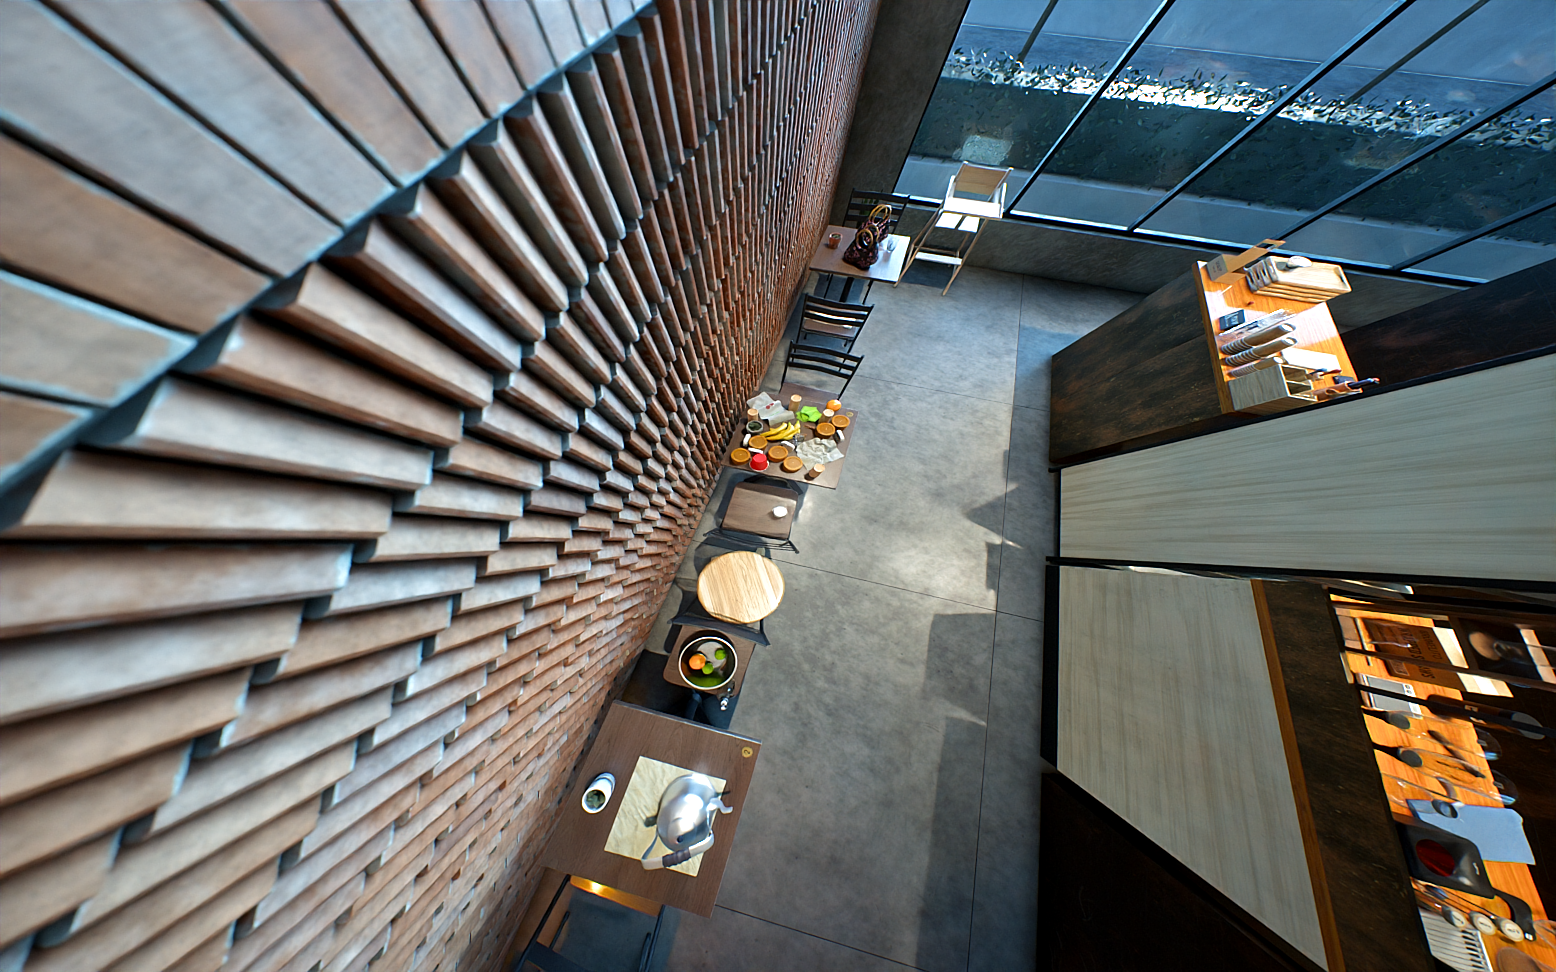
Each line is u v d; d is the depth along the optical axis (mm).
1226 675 1197
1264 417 1346
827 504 2211
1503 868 910
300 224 225
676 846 942
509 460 482
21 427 167
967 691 1811
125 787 243
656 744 1130
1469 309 1796
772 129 958
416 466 355
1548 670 840
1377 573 984
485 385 400
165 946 298
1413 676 1052
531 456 561
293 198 218
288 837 360
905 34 1888
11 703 186
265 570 272
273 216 213
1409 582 933
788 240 1661
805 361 2671
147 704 243
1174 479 1574
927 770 1677
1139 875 1226
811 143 1427
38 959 237
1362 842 868
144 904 277
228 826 308
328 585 309
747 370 1850
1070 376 2445
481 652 561
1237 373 1507
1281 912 940
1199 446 1525
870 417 2476
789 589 2001
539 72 331
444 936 800
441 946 790
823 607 1965
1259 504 1273
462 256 317
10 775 196
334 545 321
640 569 1313
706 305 1003
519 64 312
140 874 264
